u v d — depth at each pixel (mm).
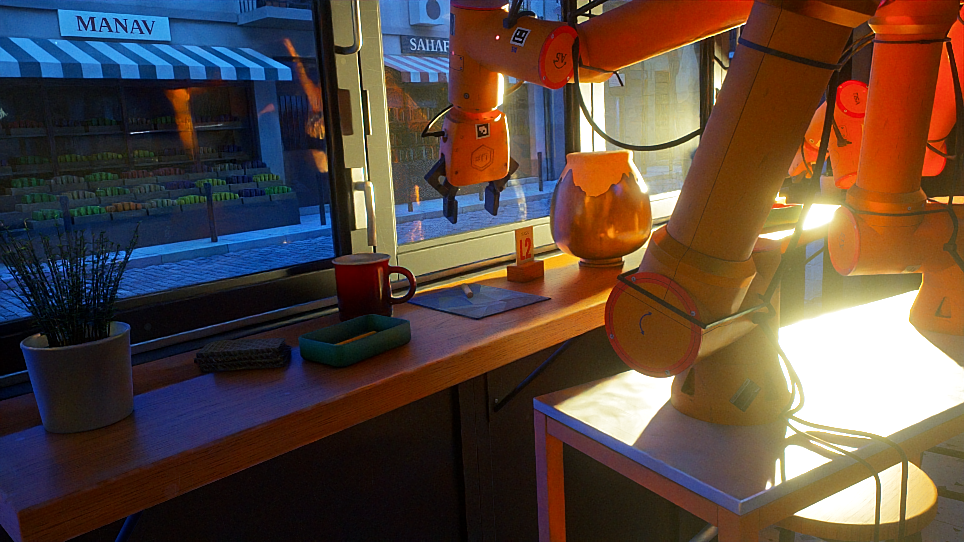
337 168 1145
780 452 796
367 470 1252
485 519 1464
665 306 755
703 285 735
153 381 861
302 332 1043
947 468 2688
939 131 1257
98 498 606
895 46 1064
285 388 812
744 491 718
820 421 870
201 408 764
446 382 893
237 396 794
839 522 1044
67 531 591
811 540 2283
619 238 1328
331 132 1131
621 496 1877
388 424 1277
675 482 778
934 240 1143
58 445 688
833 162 1361
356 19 1087
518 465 1555
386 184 1206
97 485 605
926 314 1201
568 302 1134
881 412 886
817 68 651
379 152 1189
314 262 1135
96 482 607
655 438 848
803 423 854
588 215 1325
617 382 1037
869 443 806
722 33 2018
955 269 1164
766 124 674
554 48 893
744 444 820
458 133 1027
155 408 772
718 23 847
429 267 1293
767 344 875
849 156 1330
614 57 943
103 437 701
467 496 1418
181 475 657
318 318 1119
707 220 724
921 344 1131
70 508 591
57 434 715
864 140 1145
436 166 1064
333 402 772
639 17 896
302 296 1107
